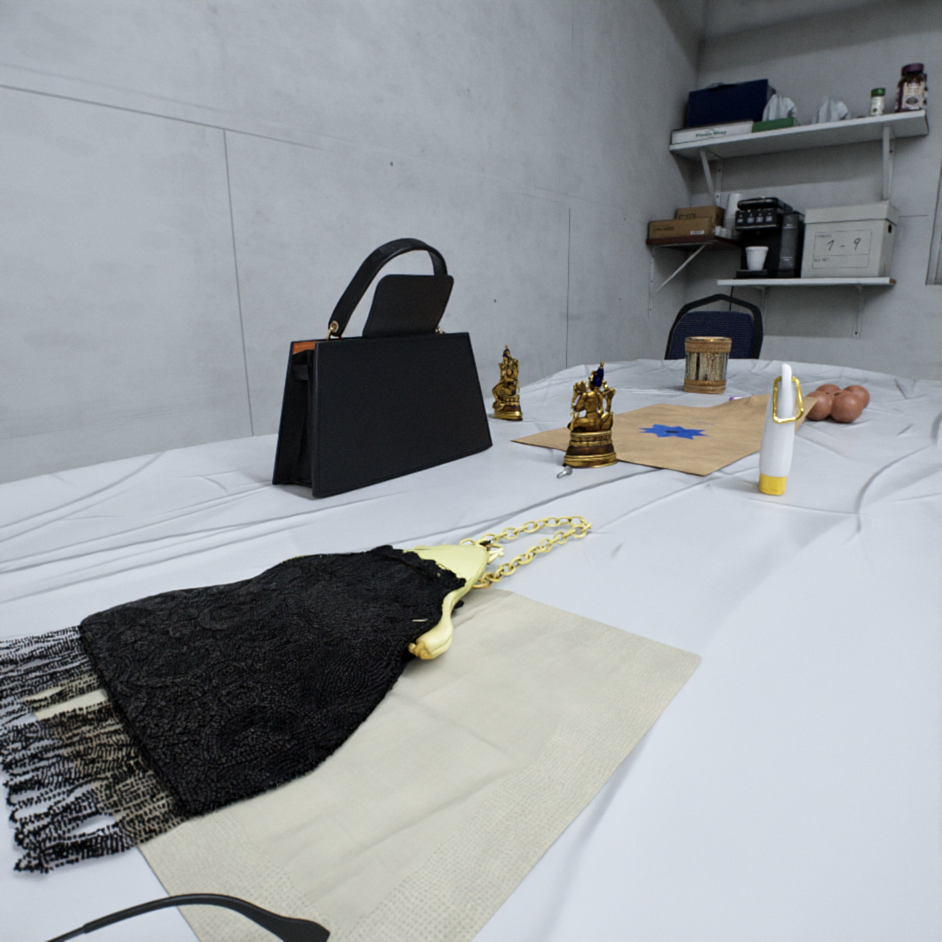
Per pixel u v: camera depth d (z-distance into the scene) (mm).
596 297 2225
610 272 2280
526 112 1741
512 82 1671
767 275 2414
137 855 184
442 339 639
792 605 337
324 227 1271
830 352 2577
